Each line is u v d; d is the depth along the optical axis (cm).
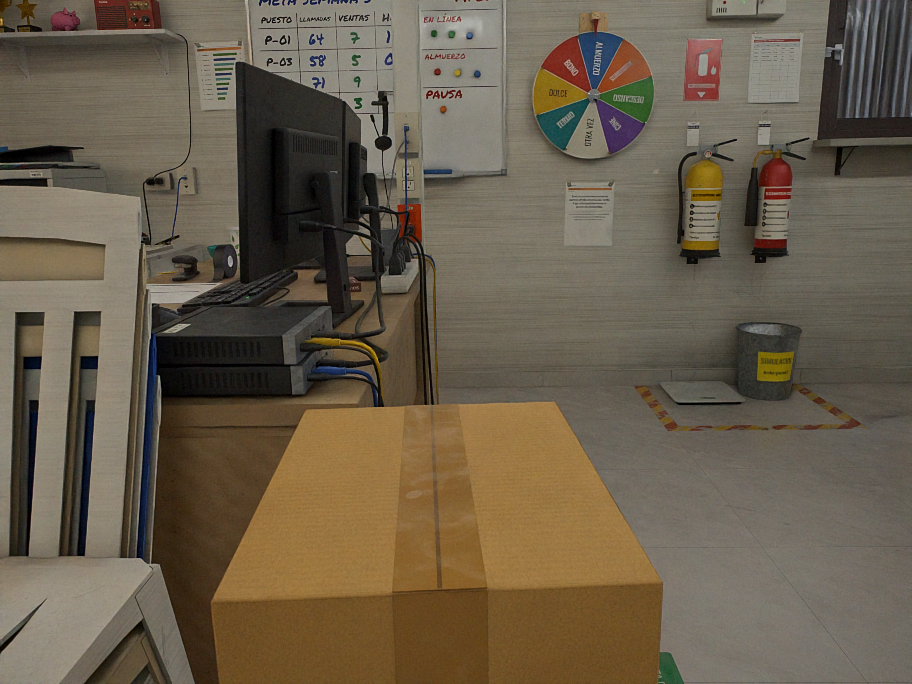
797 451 254.2
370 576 37.4
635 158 313.5
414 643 36.5
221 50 307.4
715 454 252.9
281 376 81.0
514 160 314.9
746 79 305.1
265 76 102.3
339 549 40.2
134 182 320.9
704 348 331.8
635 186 316.2
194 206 322.7
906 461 243.8
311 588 36.4
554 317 330.2
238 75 95.2
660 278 325.0
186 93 311.8
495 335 332.8
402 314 129.2
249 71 96.6
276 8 302.1
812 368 331.9
